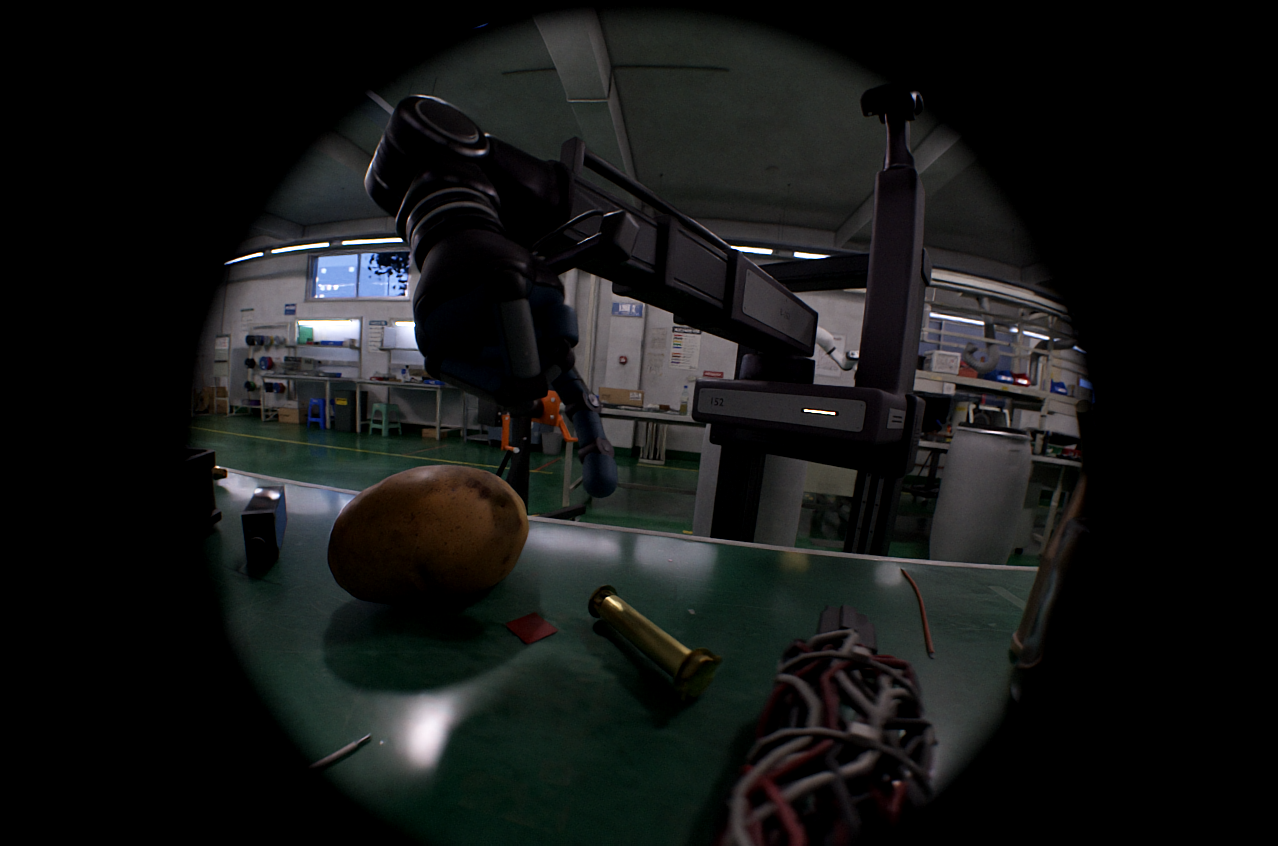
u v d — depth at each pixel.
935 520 2.410
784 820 0.074
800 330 0.713
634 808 0.113
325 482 3.032
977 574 0.319
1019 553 2.726
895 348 0.679
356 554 0.178
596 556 0.304
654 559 0.308
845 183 3.949
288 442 4.436
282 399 6.441
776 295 0.610
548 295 0.217
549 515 2.374
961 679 0.179
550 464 4.657
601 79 2.480
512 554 0.229
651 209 5.139
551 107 3.203
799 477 1.738
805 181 4.053
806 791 0.079
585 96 2.677
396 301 5.957
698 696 0.167
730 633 0.217
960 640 0.215
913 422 0.735
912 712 0.120
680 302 0.480
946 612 0.251
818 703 0.109
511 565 0.233
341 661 0.158
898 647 0.209
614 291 0.458
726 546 0.350
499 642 0.190
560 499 3.259
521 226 0.299
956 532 2.224
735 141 3.513
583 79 2.484
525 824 0.103
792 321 0.677
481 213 0.218
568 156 0.336
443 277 0.186
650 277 0.413
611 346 5.466
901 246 0.655
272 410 6.485
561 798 0.114
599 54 2.317
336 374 5.885
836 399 0.609
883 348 0.693
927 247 5.065
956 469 2.251
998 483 2.056
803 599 0.263
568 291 5.421
